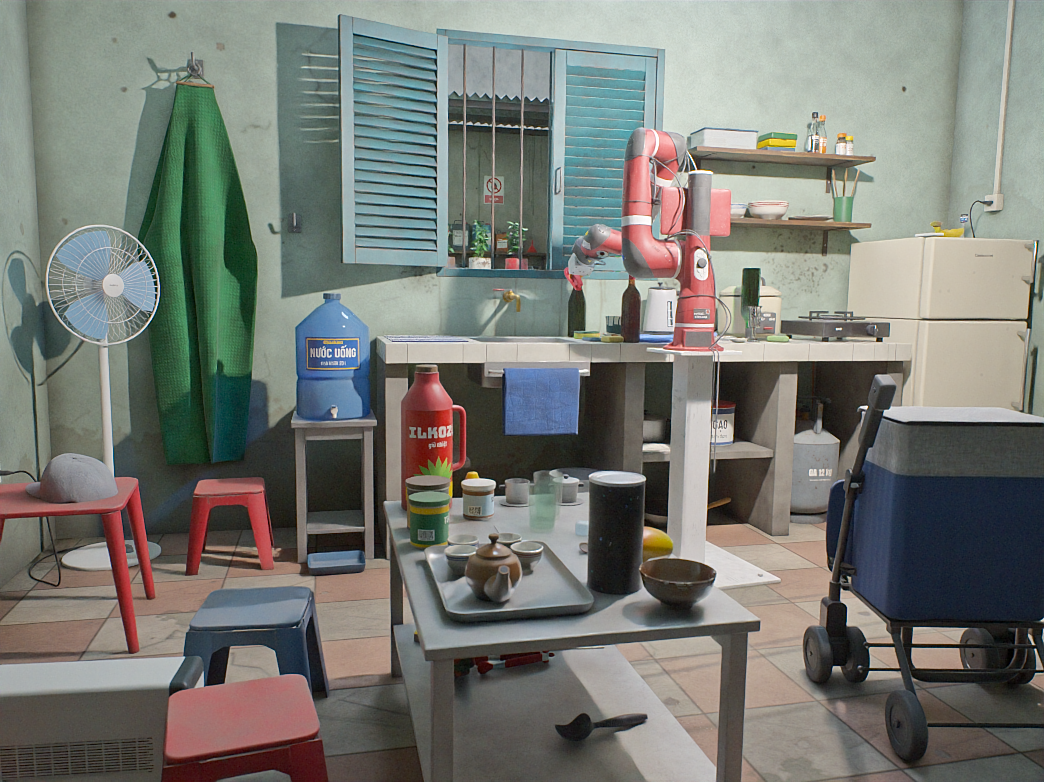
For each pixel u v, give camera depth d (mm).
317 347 2898
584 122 3534
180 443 3213
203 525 2842
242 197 3157
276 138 3243
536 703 1684
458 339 3160
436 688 1238
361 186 3190
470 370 3313
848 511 2024
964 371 3433
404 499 1976
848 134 3818
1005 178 3655
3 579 2706
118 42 3074
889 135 3868
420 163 3304
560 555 1659
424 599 1408
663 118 3602
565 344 3045
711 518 3666
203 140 3096
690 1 3567
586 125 3545
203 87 3090
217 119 3118
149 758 1470
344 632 2371
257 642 1720
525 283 3546
